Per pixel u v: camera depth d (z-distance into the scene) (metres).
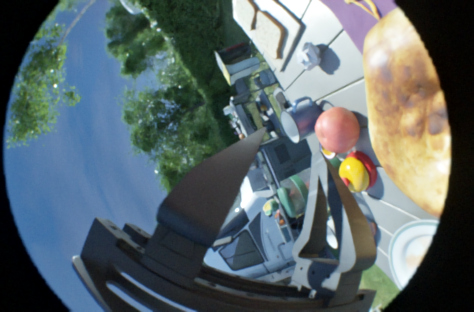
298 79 0.296
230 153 0.060
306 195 0.262
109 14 10.688
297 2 0.134
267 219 2.230
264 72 1.526
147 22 16.213
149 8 1.125
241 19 0.316
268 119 1.717
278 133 1.619
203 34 2.205
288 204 0.267
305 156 1.429
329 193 0.062
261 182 2.016
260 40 0.309
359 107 0.155
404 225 0.075
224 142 6.078
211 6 1.570
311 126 0.275
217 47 2.861
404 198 0.090
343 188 0.058
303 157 1.432
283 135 1.470
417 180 0.053
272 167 1.631
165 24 1.525
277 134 1.679
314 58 0.172
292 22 0.175
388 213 0.127
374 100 0.096
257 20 0.252
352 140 0.160
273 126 1.677
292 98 0.379
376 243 0.154
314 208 0.071
